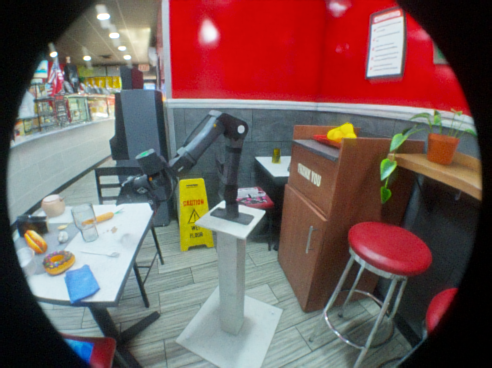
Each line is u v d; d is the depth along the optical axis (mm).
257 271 1611
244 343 1070
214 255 1774
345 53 1499
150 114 1761
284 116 1945
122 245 717
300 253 1286
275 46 1701
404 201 1075
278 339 1103
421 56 900
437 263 904
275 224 2259
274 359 997
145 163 625
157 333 1106
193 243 1824
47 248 656
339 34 1532
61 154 2955
